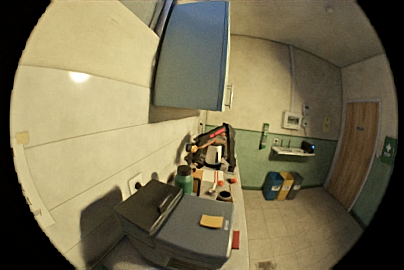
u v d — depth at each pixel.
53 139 0.101
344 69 1.150
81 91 0.169
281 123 1.772
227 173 0.979
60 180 0.101
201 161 1.187
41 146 0.067
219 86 0.437
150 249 0.145
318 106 1.576
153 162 0.544
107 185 0.255
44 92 0.070
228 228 0.175
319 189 1.544
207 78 0.436
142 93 0.412
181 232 0.157
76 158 0.162
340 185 1.047
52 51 0.060
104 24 0.164
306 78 1.582
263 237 0.862
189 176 0.508
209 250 0.121
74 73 0.137
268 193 1.601
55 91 0.098
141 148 0.444
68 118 0.142
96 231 0.148
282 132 1.780
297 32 1.126
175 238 0.140
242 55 1.787
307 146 1.501
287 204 1.402
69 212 0.092
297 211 1.165
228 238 0.148
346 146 1.178
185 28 0.430
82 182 0.167
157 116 0.548
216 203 0.256
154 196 0.236
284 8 0.782
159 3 0.384
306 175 1.717
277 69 1.693
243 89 1.847
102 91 0.234
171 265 0.173
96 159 0.227
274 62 1.689
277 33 1.372
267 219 1.169
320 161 1.628
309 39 1.129
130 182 0.359
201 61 0.434
